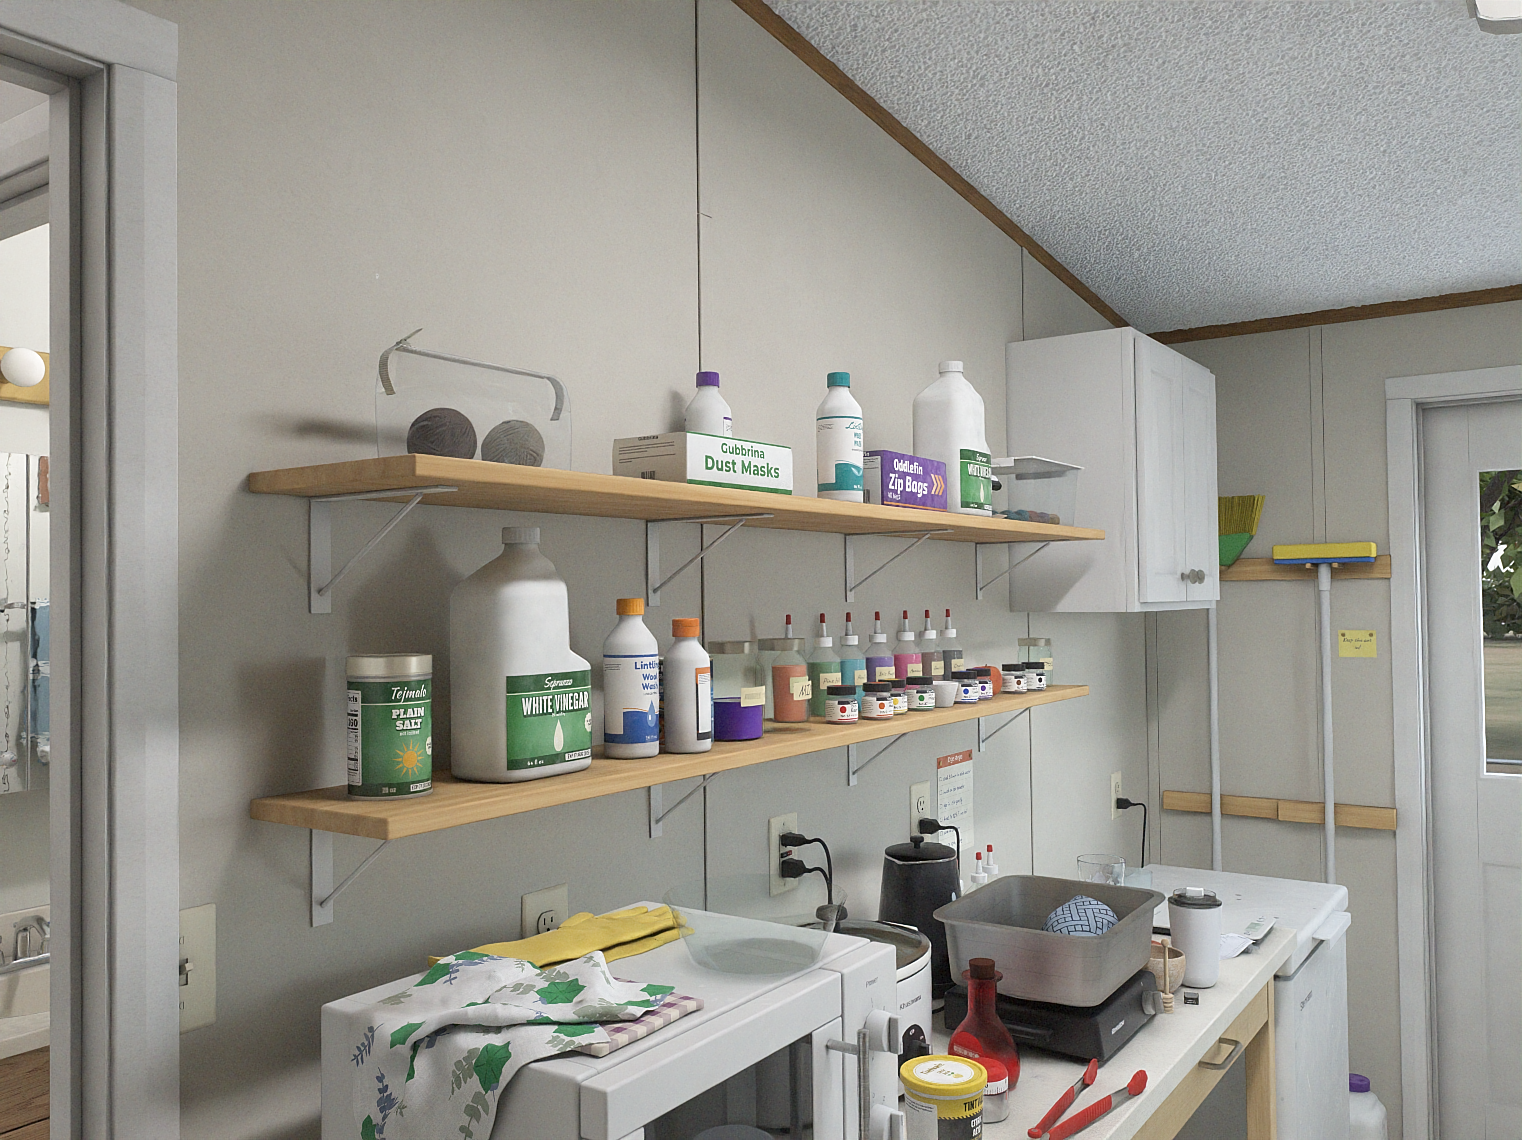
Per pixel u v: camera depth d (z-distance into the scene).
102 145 1.096
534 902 1.501
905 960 1.555
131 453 1.099
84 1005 1.099
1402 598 3.122
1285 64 2.059
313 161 1.271
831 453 1.720
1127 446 2.568
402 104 1.367
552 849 1.534
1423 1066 3.088
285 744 1.229
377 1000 1.139
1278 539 3.303
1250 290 3.115
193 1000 1.140
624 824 1.646
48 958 2.472
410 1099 1.014
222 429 1.181
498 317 1.479
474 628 1.285
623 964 1.241
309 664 1.254
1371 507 3.174
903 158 2.349
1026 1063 1.668
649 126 1.722
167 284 1.127
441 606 1.397
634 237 1.690
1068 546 2.639
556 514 1.553
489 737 1.273
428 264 1.392
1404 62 2.032
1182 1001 1.913
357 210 1.315
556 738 1.317
